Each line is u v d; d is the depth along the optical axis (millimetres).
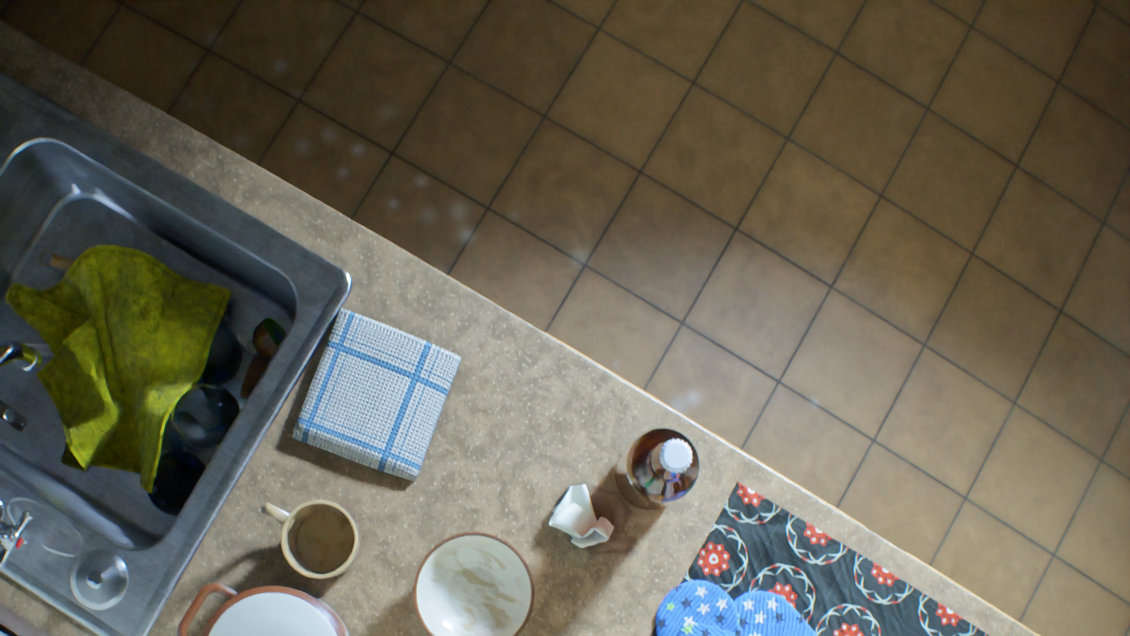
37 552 1604
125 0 2563
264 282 1735
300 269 1629
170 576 1601
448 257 2525
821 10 2562
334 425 1604
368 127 2543
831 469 2498
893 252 2527
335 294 1625
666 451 1380
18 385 1792
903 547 2488
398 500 1611
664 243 2528
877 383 2509
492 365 1623
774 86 2550
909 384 2509
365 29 2558
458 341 1625
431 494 1612
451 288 1629
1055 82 2554
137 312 1711
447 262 2525
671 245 2527
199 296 1748
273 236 1630
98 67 2553
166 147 1642
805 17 2561
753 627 1594
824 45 2557
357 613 1602
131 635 1597
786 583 1604
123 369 1772
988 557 2486
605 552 1607
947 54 2557
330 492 1612
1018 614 2479
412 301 1628
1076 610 2479
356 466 1614
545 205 2533
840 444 2501
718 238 2529
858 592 1603
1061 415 2506
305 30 2558
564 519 1592
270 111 2546
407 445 1604
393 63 2553
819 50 2556
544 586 1604
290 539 1556
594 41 2556
